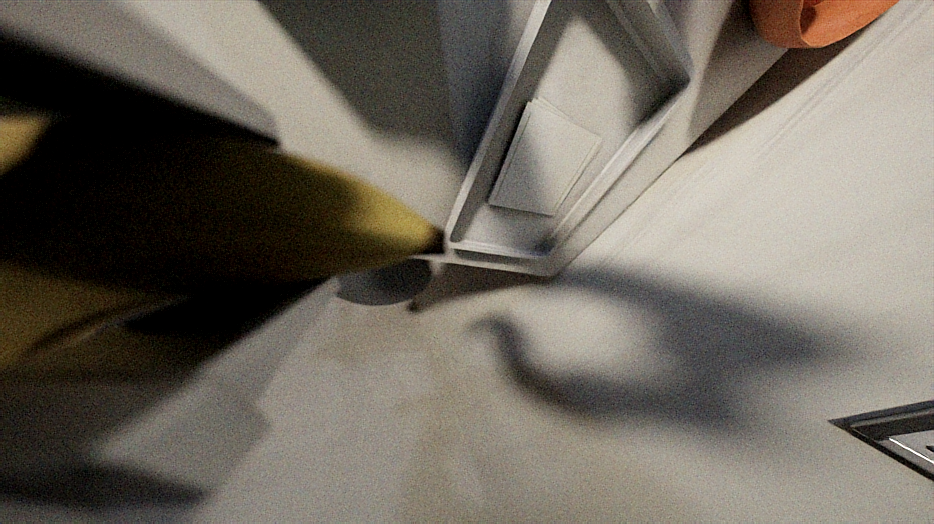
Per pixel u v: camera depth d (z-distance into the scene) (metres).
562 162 0.247
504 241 0.323
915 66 0.197
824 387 0.212
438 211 0.251
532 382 0.506
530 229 0.322
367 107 0.163
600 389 0.381
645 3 0.155
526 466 0.488
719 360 0.271
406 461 0.597
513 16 0.152
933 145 0.187
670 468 0.294
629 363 0.350
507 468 0.533
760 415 0.240
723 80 0.244
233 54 0.127
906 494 0.177
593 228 0.377
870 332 0.198
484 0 0.142
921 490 0.173
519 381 0.540
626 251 0.377
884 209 0.200
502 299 0.639
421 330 1.125
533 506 0.459
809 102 0.242
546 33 0.163
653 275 0.340
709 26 0.198
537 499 0.453
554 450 0.437
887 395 0.188
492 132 0.186
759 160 0.266
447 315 0.931
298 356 0.764
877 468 0.187
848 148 0.219
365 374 0.790
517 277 0.599
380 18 0.134
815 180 0.232
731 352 0.264
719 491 0.257
